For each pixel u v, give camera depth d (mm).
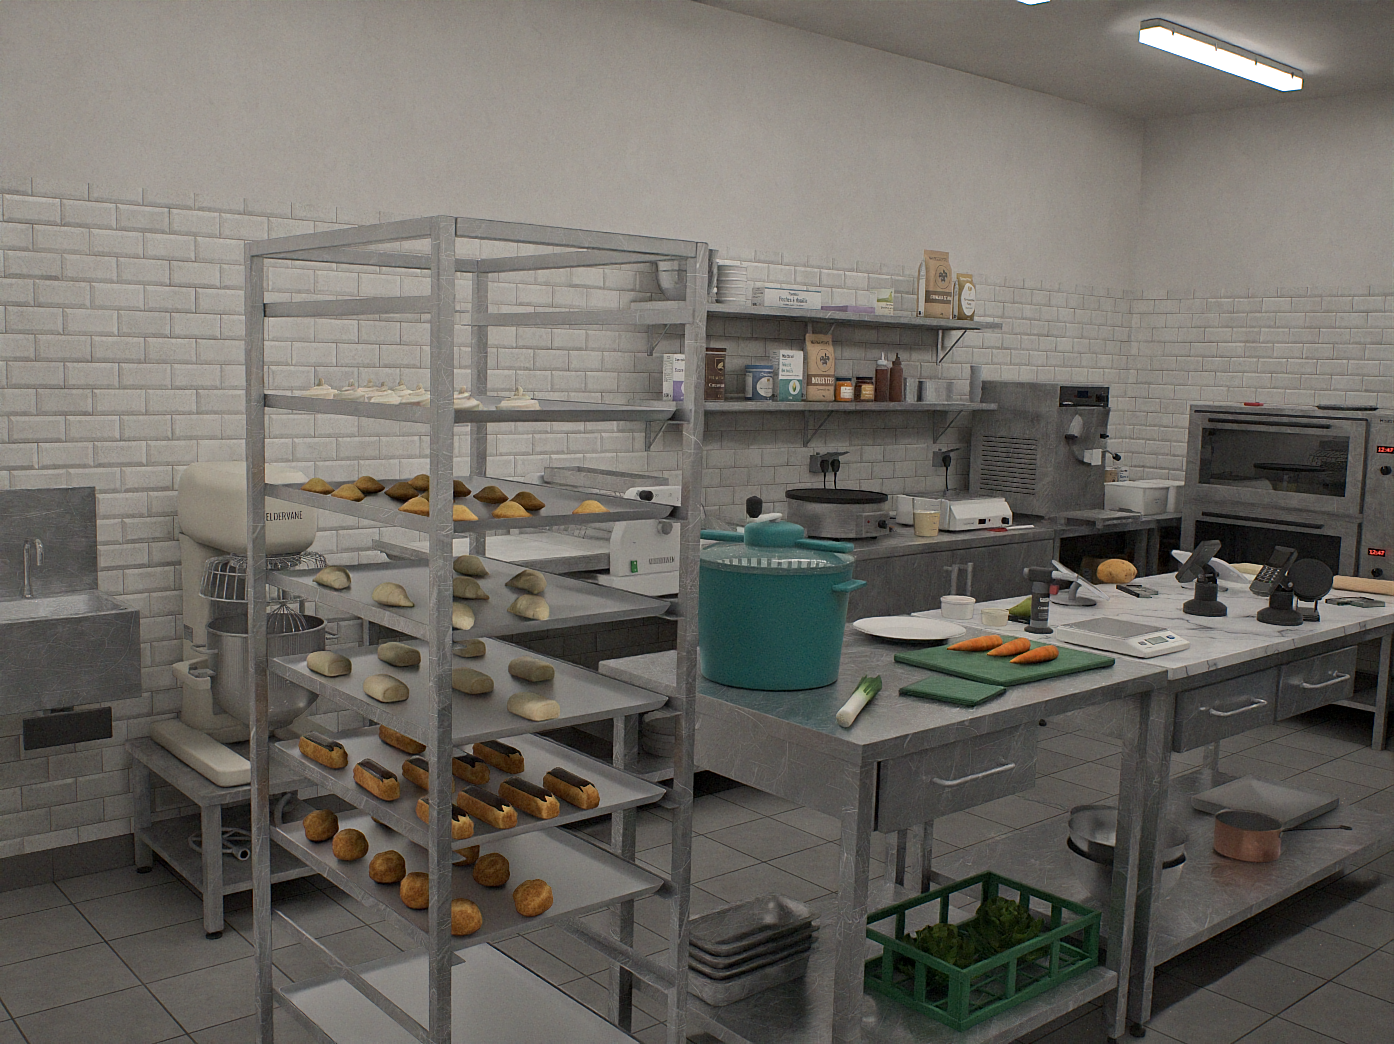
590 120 4739
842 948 2364
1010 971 2782
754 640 2600
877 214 5755
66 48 3596
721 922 2923
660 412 2009
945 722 2421
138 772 3851
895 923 3017
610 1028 2253
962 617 3427
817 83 5441
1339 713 6156
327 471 4232
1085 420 5870
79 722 3410
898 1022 2724
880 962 2984
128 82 3712
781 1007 2777
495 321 2420
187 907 3663
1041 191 6496
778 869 4078
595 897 2088
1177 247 6911
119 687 3502
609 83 4775
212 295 3933
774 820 4520
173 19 3772
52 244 3630
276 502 3524
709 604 2651
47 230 3617
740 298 5015
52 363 3664
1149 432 7097
